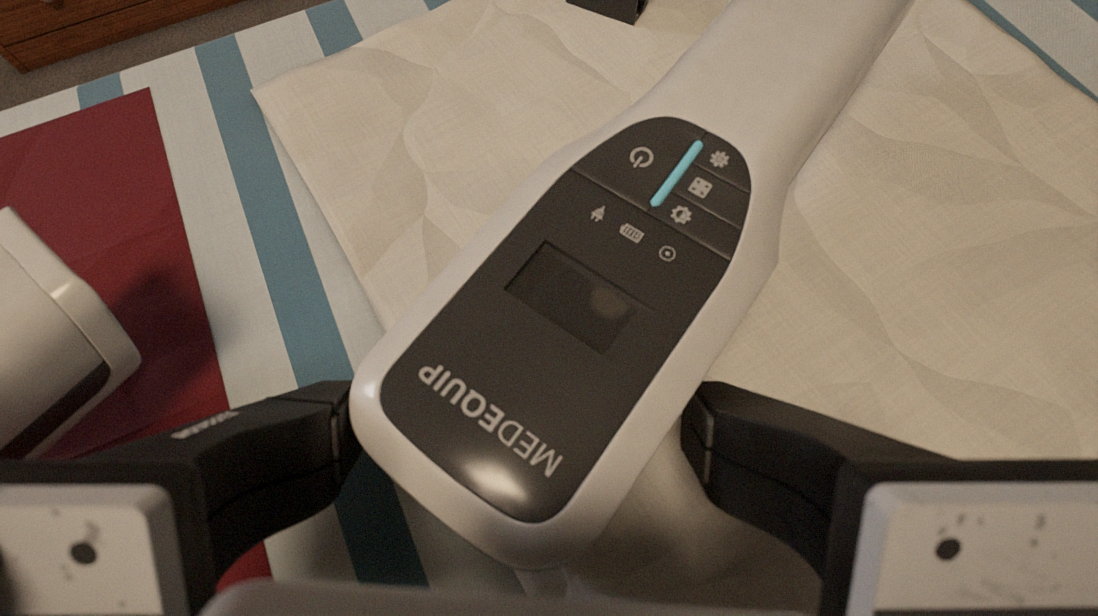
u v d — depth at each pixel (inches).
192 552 2.59
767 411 4.46
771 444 4.20
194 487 2.61
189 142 8.78
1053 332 7.10
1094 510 2.35
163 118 9.00
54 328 5.23
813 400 6.83
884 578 2.41
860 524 2.54
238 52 9.54
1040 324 7.15
